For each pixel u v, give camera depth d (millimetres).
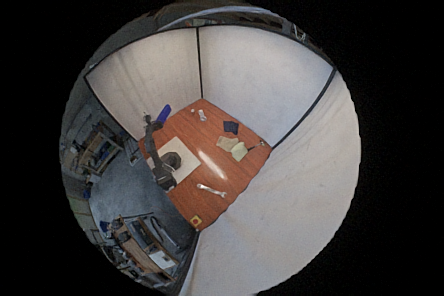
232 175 819
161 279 289
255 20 1015
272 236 142
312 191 132
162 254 712
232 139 950
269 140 918
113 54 226
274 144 887
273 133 826
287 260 50
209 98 1218
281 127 709
